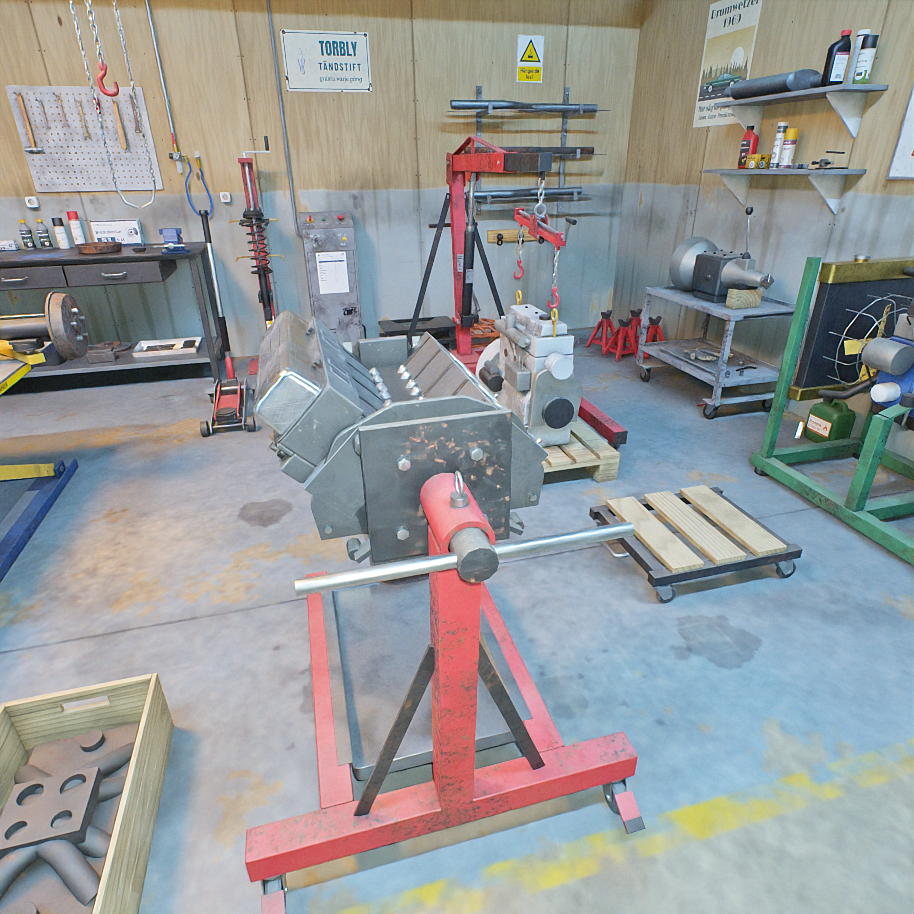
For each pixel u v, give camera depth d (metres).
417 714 1.503
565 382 2.692
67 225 4.154
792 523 2.503
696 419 3.528
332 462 0.978
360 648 1.711
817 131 3.195
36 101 3.814
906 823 1.367
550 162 2.501
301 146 4.322
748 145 3.493
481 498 1.012
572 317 5.469
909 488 2.756
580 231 5.141
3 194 3.986
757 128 3.562
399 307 5.010
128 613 2.051
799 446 2.970
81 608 2.078
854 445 3.003
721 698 1.693
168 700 1.713
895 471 2.841
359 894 1.249
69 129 3.918
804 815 1.387
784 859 1.300
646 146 4.688
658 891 1.247
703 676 1.766
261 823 1.387
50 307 2.311
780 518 2.540
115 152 4.035
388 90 4.315
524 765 1.326
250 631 1.963
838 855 1.306
